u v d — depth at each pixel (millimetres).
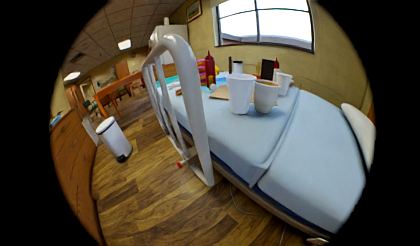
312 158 139
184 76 95
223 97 386
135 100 2455
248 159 189
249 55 1074
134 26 1265
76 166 278
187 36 1589
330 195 62
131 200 464
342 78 293
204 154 179
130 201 455
